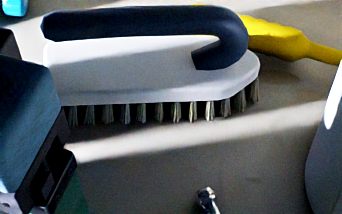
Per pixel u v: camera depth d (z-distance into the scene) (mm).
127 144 504
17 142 266
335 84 436
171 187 481
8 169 264
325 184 450
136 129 514
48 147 297
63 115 305
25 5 585
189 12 475
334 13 633
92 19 465
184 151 504
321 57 559
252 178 492
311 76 571
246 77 510
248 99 542
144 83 494
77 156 492
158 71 504
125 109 507
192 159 499
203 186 484
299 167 503
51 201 300
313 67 579
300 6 635
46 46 512
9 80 275
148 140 508
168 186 481
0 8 595
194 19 475
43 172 295
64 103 487
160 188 479
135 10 470
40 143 287
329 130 438
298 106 546
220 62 506
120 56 511
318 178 460
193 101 511
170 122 522
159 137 511
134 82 494
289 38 557
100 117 519
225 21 479
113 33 470
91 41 520
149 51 518
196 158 500
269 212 473
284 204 479
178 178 487
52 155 313
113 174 484
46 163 299
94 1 612
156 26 472
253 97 536
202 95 500
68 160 311
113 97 489
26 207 289
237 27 485
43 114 283
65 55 507
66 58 505
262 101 546
